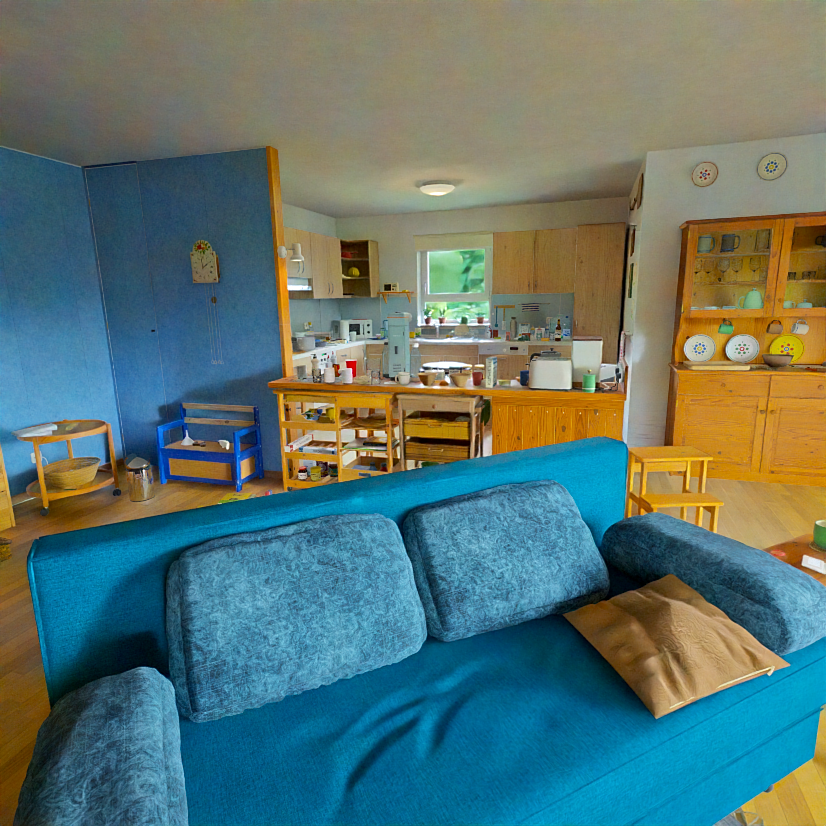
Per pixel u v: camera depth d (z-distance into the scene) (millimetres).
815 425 3950
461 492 1859
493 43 2412
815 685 1517
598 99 3137
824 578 1786
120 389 4816
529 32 2321
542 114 3366
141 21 2182
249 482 4395
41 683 2138
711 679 1346
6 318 3942
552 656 1535
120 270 4550
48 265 4221
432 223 7088
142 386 4734
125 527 1479
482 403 3876
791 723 1513
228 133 3622
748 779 1535
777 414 4012
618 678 1446
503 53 2512
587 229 6005
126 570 1414
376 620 1461
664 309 4522
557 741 1248
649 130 3766
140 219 4386
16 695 2079
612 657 1453
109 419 4809
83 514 3813
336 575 1468
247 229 4109
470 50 2473
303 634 1387
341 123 3451
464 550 1655
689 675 1347
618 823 1203
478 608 1600
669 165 4305
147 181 4292
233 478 4206
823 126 3826
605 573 1791
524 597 1638
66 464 4199
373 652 1440
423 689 1417
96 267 4619
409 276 7329
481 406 3696
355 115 3306
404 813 1084
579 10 2157
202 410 4588
